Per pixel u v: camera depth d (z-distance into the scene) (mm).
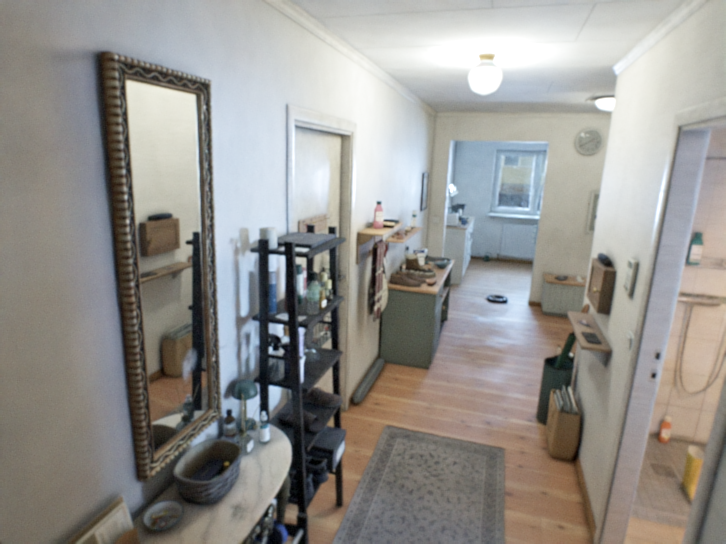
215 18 1481
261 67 1782
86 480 1172
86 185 1087
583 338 2476
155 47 1248
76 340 1104
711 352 2937
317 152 2554
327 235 2007
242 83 1669
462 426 3205
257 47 1739
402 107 4132
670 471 2773
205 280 1541
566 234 5737
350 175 2942
